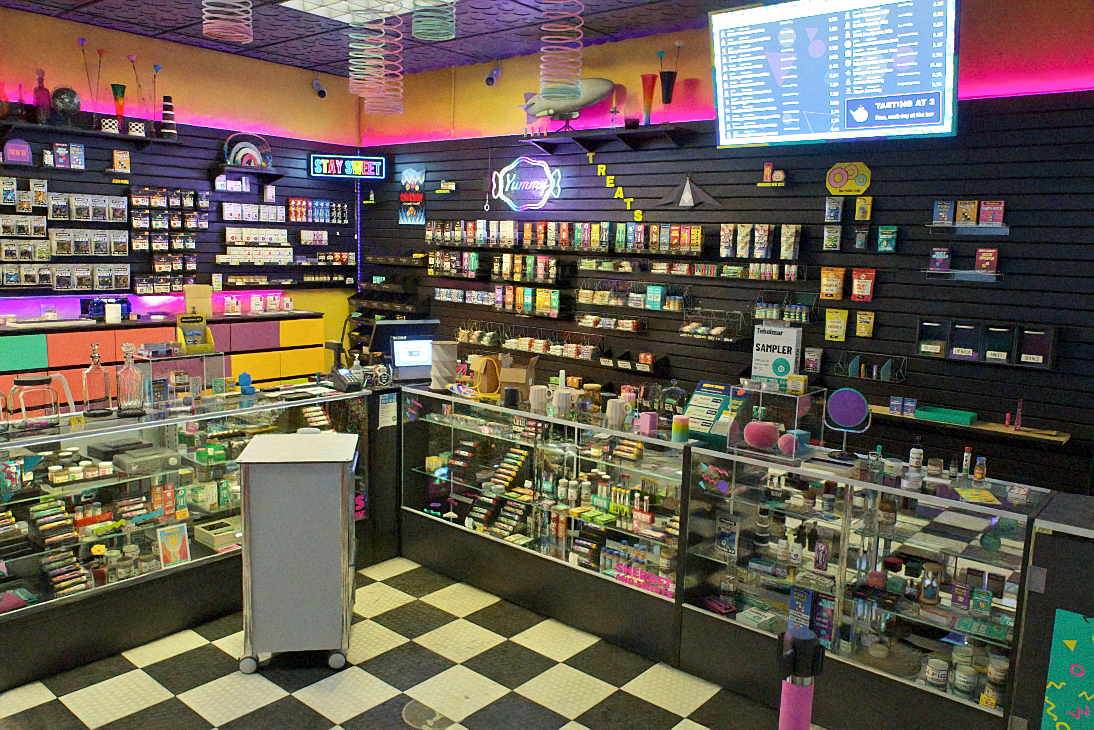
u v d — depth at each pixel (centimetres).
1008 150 401.0
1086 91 378.7
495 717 306.3
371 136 708.2
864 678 294.1
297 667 337.2
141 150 576.7
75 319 540.0
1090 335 386.5
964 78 412.1
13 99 519.1
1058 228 390.8
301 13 505.5
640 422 355.1
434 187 661.3
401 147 682.0
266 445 341.8
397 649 354.5
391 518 451.0
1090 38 377.5
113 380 538.4
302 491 323.1
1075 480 395.9
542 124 587.1
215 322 591.7
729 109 454.5
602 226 539.4
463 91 633.6
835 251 461.2
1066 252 389.6
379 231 710.2
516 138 601.2
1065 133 385.4
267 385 624.7
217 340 589.8
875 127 409.6
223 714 302.7
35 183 527.8
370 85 389.7
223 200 629.9
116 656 341.3
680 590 340.3
